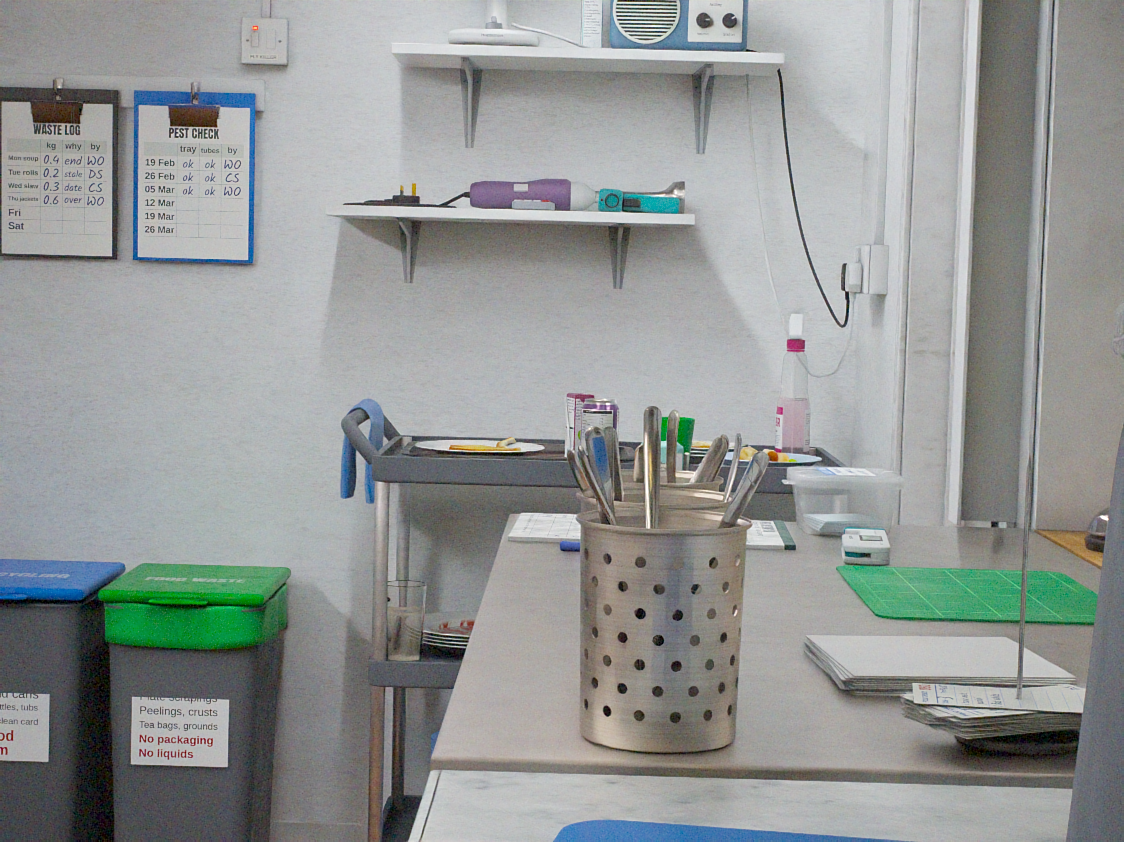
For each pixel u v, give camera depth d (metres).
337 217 3.907
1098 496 2.335
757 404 3.922
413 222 3.903
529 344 3.919
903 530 2.301
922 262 3.264
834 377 3.917
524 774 1.132
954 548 2.156
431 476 3.402
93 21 3.886
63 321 3.927
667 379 3.921
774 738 1.238
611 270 3.907
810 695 1.369
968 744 1.230
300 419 3.935
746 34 3.694
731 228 3.899
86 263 3.919
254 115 3.866
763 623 1.651
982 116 2.373
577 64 3.755
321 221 3.908
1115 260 2.316
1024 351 2.388
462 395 3.928
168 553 3.957
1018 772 1.168
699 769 1.167
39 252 3.896
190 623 3.554
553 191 3.791
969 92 2.353
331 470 3.941
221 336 3.926
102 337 3.929
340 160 3.899
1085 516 2.337
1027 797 1.111
